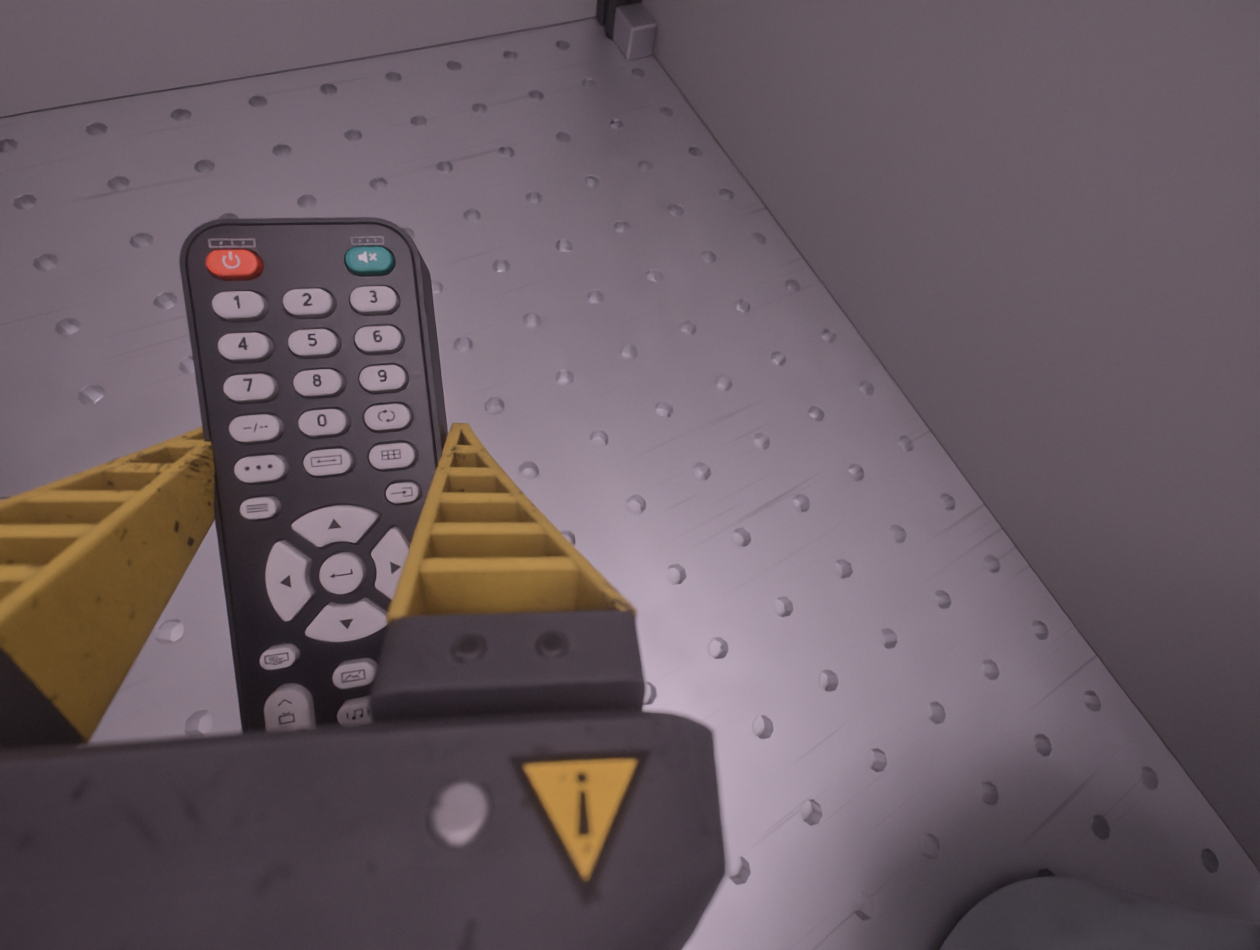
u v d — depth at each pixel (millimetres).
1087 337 299
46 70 370
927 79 315
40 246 352
